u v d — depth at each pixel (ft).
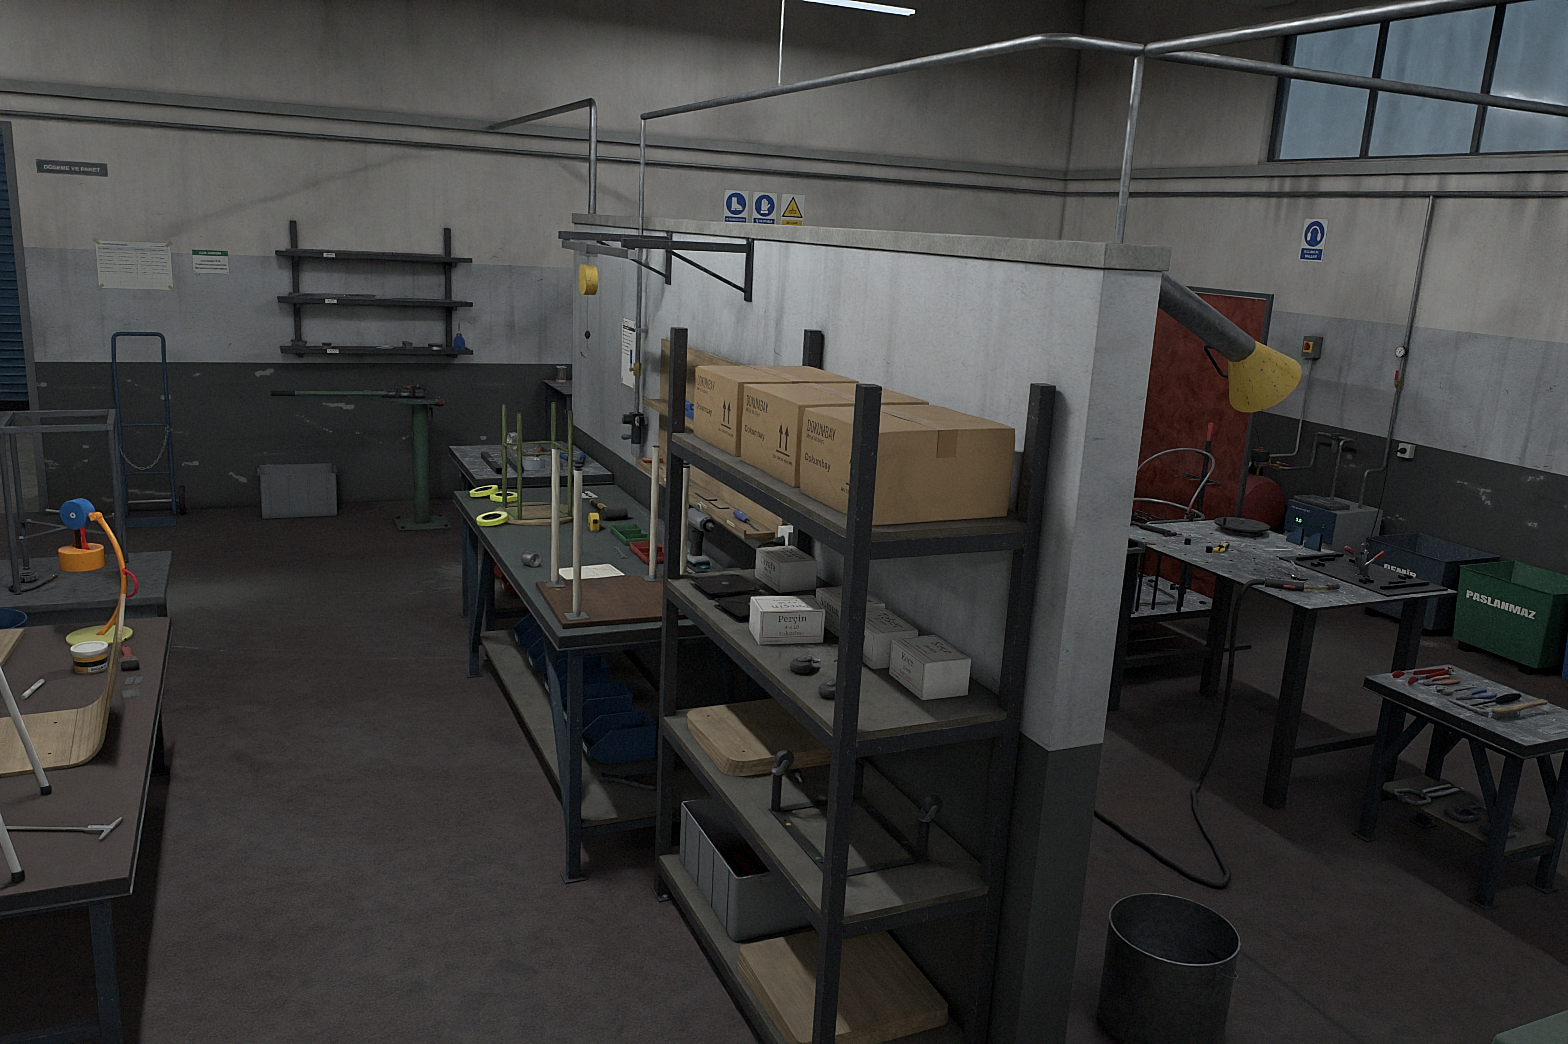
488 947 11.432
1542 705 13.621
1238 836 14.435
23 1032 9.100
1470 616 21.608
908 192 32.084
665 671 11.824
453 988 10.804
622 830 12.781
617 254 12.974
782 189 30.588
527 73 27.367
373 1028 10.221
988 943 9.304
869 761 11.239
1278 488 26.503
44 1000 10.337
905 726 8.464
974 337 9.256
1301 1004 11.268
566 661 15.973
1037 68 32.800
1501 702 13.581
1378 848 14.336
